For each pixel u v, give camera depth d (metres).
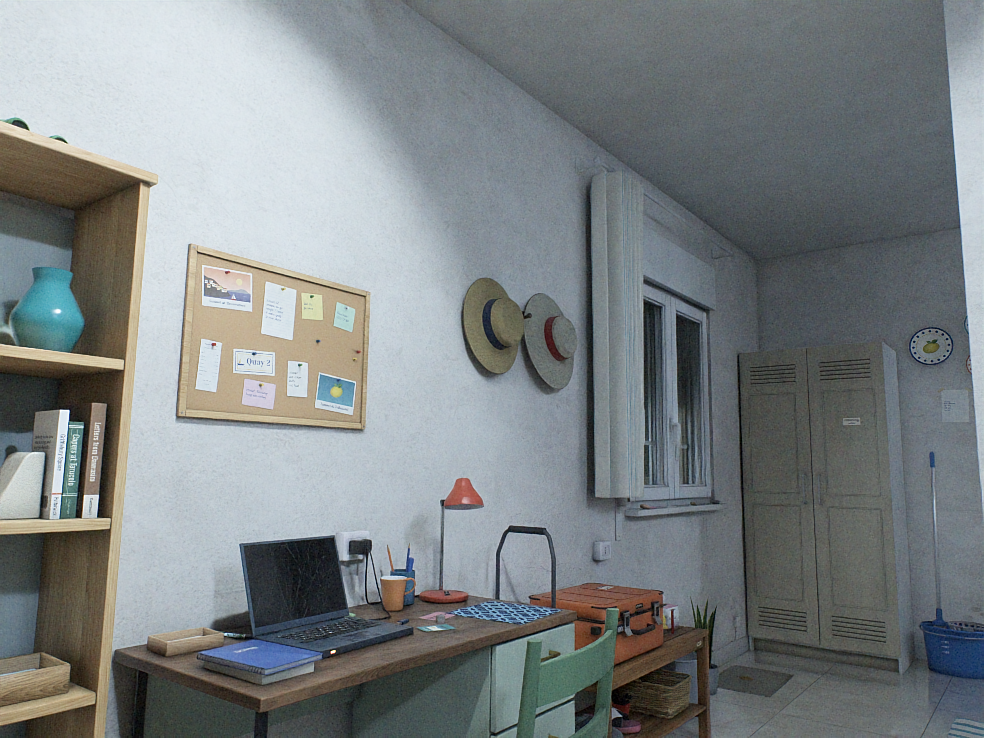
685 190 4.268
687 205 4.507
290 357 2.075
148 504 1.729
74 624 1.403
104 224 1.530
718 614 4.505
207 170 1.918
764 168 3.944
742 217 4.703
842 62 2.921
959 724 3.418
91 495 1.362
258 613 1.724
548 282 3.218
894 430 4.693
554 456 3.154
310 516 2.101
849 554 4.533
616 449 3.273
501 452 2.852
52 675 1.298
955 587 4.617
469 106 2.851
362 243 2.343
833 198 4.356
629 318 3.365
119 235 1.482
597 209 3.446
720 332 4.897
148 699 1.628
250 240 2.008
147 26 1.815
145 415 1.739
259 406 1.980
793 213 4.617
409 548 2.295
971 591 4.564
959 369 4.743
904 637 4.438
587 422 3.400
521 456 2.958
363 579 2.243
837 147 3.678
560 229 3.333
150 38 1.819
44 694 1.286
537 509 3.021
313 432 2.132
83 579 1.402
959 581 4.608
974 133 2.308
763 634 4.786
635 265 3.468
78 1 1.685
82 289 1.558
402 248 2.489
